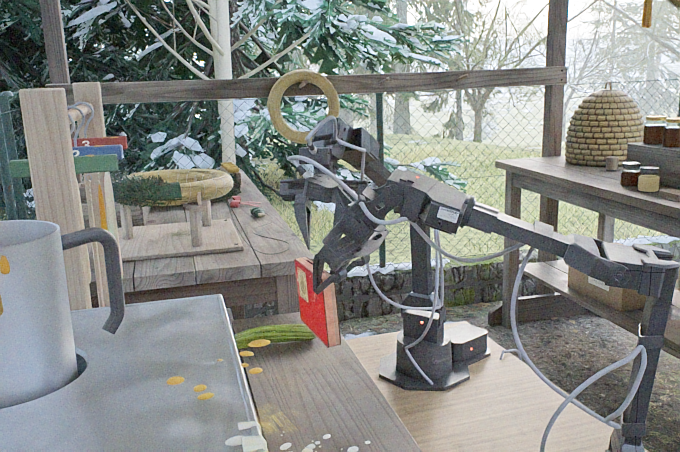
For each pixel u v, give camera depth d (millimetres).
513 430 1300
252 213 1971
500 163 3042
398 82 2877
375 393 1103
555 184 2700
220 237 1703
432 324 1504
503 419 1340
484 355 1613
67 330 490
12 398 456
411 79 2889
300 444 962
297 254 1569
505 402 1406
